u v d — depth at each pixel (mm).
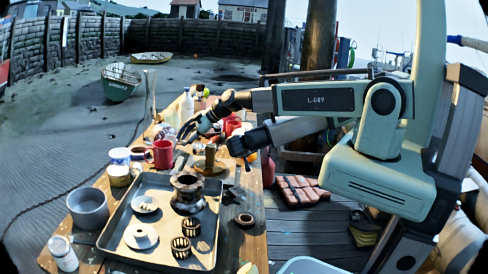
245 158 888
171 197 761
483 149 2541
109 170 790
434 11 454
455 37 3989
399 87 434
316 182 2367
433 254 930
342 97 543
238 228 689
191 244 558
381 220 1898
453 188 382
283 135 742
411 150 566
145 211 692
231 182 892
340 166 488
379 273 549
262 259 579
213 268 489
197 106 1573
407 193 405
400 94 436
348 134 641
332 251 1571
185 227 613
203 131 833
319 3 2774
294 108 630
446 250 814
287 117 754
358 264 1424
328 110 572
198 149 1087
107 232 546
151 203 734
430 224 425
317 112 593
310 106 600
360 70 533
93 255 483
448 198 390
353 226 1695
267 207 2059
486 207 995
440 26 457
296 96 619
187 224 673
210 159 937
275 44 7901
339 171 490
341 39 3179
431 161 478
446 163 411
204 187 857
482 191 1173
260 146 751
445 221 399
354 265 1419
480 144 2626
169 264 521
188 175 767
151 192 794
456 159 391
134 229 581
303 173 3557
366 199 464
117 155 917
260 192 879
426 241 447
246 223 686
